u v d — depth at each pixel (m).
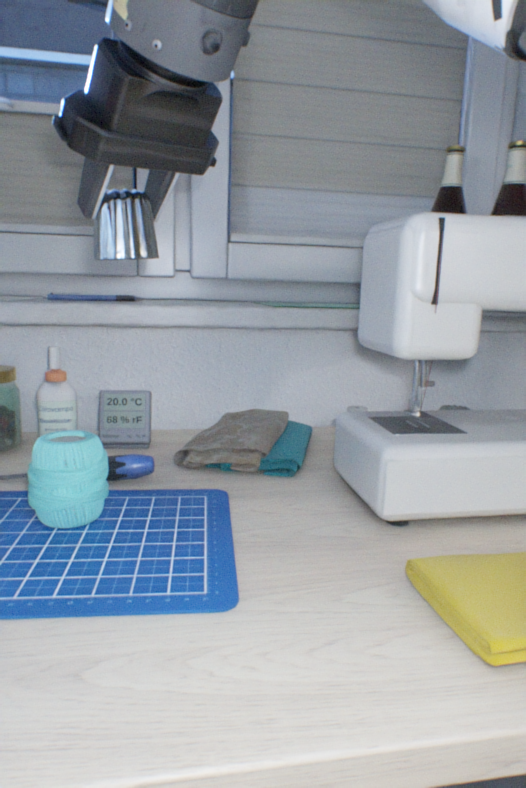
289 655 0.330
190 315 0.777
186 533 0.480
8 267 0.900
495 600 0.367
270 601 0.386
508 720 0.285
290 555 0.452
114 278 0.953
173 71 0.359
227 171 0.933
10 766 0.250
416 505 0.499
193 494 0.568
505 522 0.529
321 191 0.996
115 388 0.817
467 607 0.358
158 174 0.464
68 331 0.789
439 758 0.273
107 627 0.351
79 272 0.921
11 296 0.918
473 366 0.915
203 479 0.619
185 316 0.776
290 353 0.854
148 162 0.419
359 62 0.956
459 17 0.252
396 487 0.492
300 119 0.959
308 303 0.959
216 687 0.302
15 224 0.894
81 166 0.899
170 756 0.258
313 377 0.868
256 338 0.840
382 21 0.947
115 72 0.365
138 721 0.277
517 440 0.521
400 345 0.492
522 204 0.860
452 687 0.308
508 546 0.479
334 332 0.861
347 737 0.272
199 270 0.955
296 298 1.017
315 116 0.963
